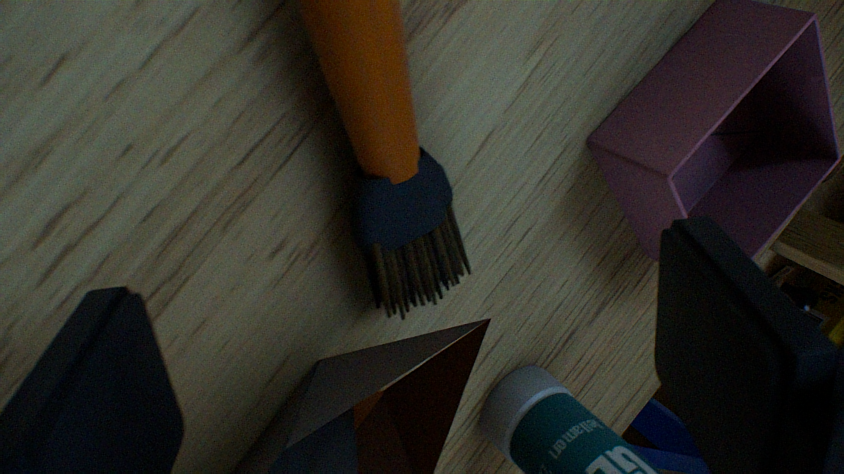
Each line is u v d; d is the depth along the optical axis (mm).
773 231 215
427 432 181
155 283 143
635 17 186
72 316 104
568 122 188
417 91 158
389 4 126
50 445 83
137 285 141
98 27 118
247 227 149
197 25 126
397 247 155
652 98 190
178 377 155
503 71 169
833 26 238
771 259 957
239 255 150
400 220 152
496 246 193
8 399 136
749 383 90
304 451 174
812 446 80
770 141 233
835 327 962
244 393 166
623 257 227
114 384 101
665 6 190
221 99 134
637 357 258
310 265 162
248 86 136
